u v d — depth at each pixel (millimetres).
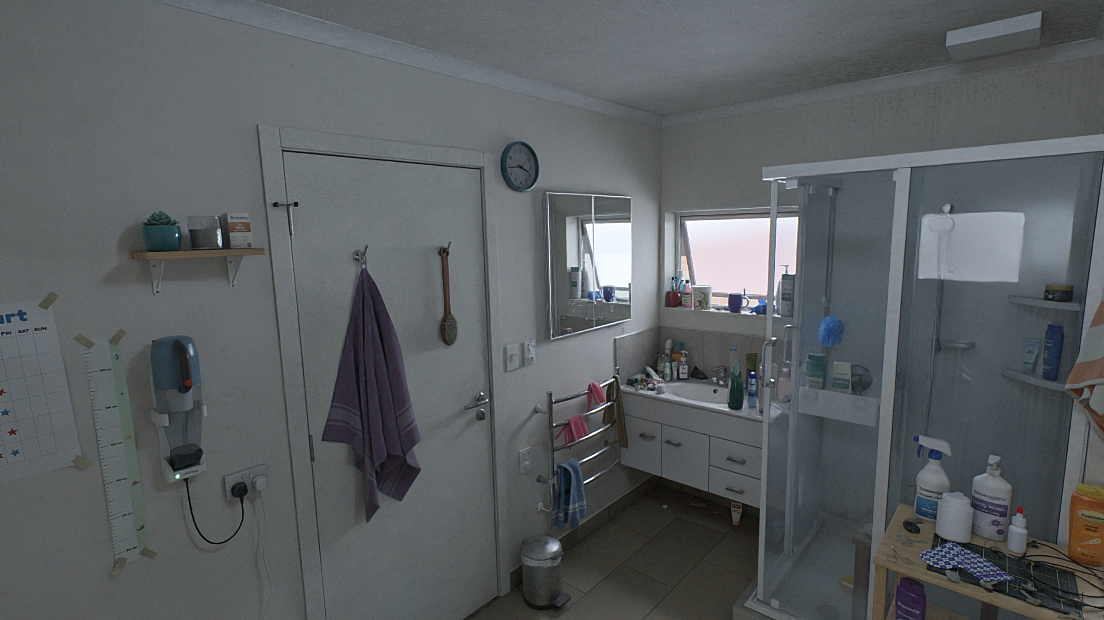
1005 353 2391
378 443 1874
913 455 2671
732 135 3062
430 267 2144
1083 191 2167
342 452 1925
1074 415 1571
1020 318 2343
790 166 1990
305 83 1724
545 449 2761
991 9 1757
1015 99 2271
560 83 2487
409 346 2100
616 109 2952
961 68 2355
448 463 2294
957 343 2432
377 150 1916
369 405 1878
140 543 1494
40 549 1343
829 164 1904
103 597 1444
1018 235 2313
